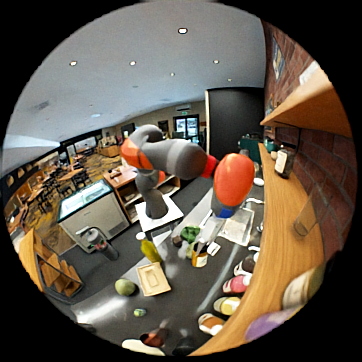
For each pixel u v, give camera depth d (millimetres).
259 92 1991
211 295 298
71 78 633
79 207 956
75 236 881
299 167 367
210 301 267
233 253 501
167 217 908
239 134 3086
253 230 614
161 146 337
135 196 1754
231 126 3140
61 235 1198
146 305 252
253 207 819
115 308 186
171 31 441
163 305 262
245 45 488
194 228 683
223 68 1413
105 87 1682
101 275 830
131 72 1415
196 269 452
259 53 531
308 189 245
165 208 961
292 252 105
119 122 10074
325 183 124
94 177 3966
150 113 7454
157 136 427
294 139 442
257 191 1016
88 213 1062
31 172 3202
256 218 704
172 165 331
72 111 2057
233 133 3205
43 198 1643
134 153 356
